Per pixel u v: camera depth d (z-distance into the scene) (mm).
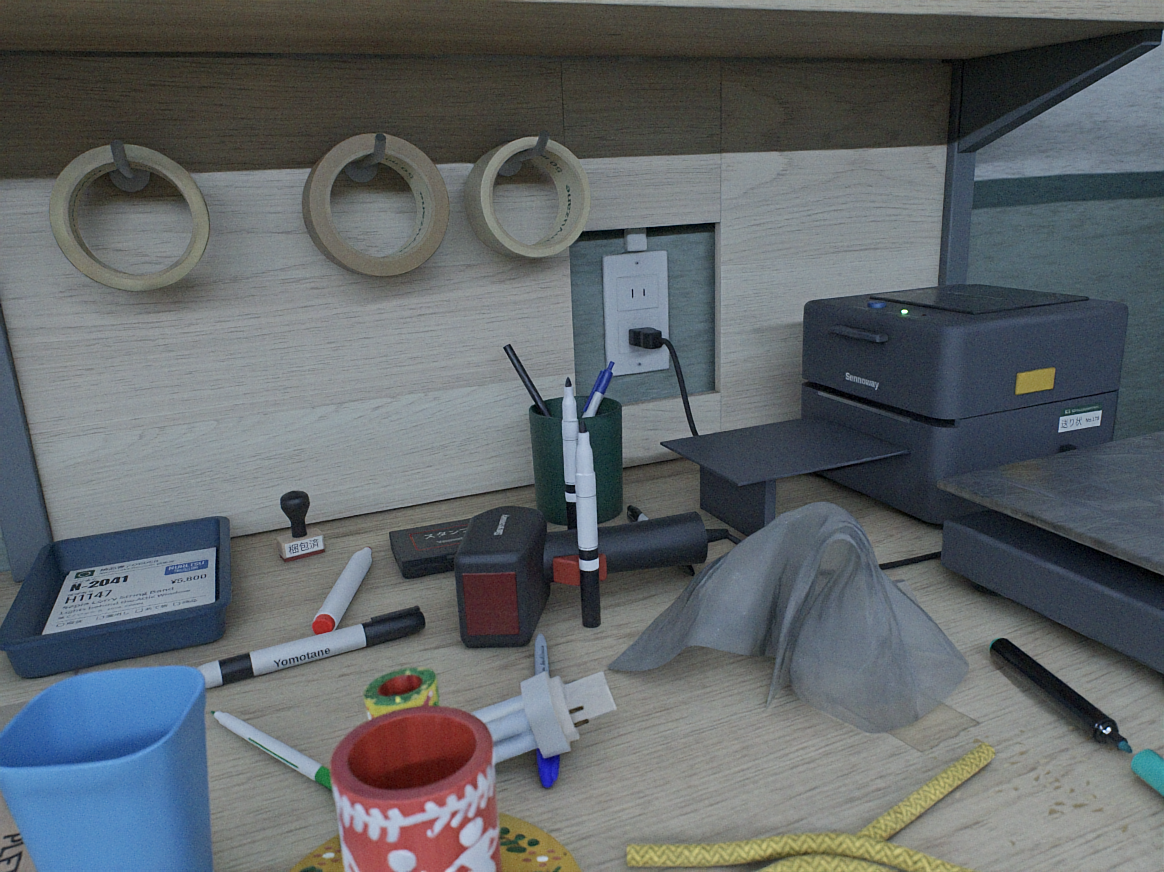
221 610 585
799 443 750
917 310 747
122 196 672
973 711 482
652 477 874
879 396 747
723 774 441
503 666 547
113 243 677
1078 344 721
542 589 598
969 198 975
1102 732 444
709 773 442
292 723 498
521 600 555
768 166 881
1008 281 1085
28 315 667
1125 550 494
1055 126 1055
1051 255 1102
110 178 663
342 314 756
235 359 731
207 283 709
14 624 566
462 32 620
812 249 925
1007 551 573
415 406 799
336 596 614
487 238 739
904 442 728
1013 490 588
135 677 358
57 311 673
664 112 825
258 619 620
